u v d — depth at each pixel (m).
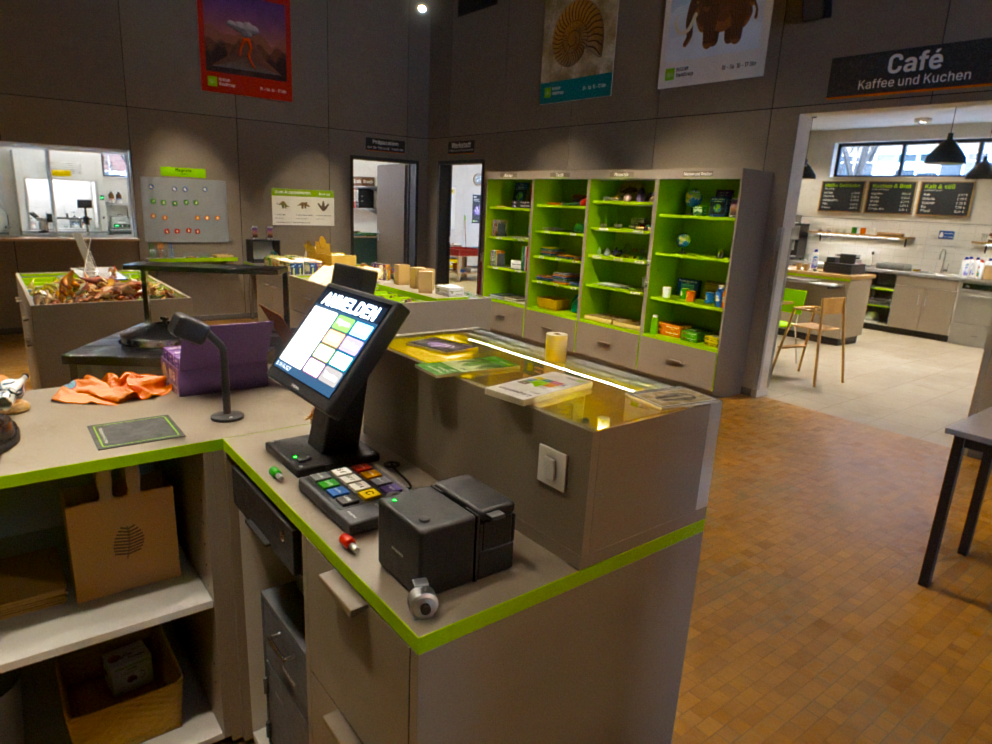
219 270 3.087
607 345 6.599
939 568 3.084
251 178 8.166
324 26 8.264
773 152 5.469
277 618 1.660
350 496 1.301
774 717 2.118
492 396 1.282
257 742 1.887
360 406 1.582
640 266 6.713
